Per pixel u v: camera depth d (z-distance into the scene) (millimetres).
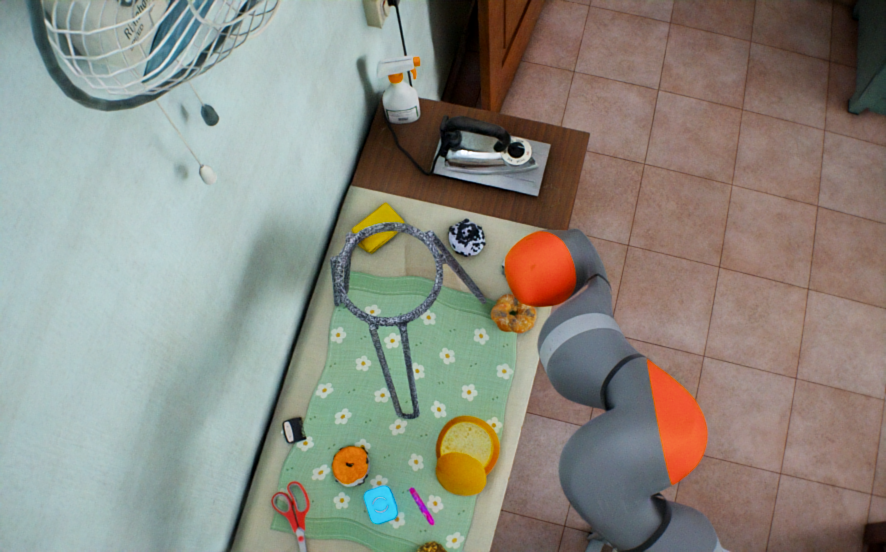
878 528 2201
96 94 873
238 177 1314
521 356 1744
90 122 876
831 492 2347
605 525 1139
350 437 1716
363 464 1660
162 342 1185
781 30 2871
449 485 1637
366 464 1663
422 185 1900
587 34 2919
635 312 2577
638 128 2782
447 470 1625
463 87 2884
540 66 2889
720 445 2424
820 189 2660
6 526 877
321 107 1621
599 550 2227
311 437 1721
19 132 760
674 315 2564
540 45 2918
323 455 1708
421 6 2195
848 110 2740
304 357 1780
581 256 1395
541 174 1869
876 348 2473
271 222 1509
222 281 1352
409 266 1828
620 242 2655
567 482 1143
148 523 1266
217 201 1259
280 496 1686
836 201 2642
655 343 2541
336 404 1740
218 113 1186
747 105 2781
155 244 1096
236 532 1712
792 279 2569
